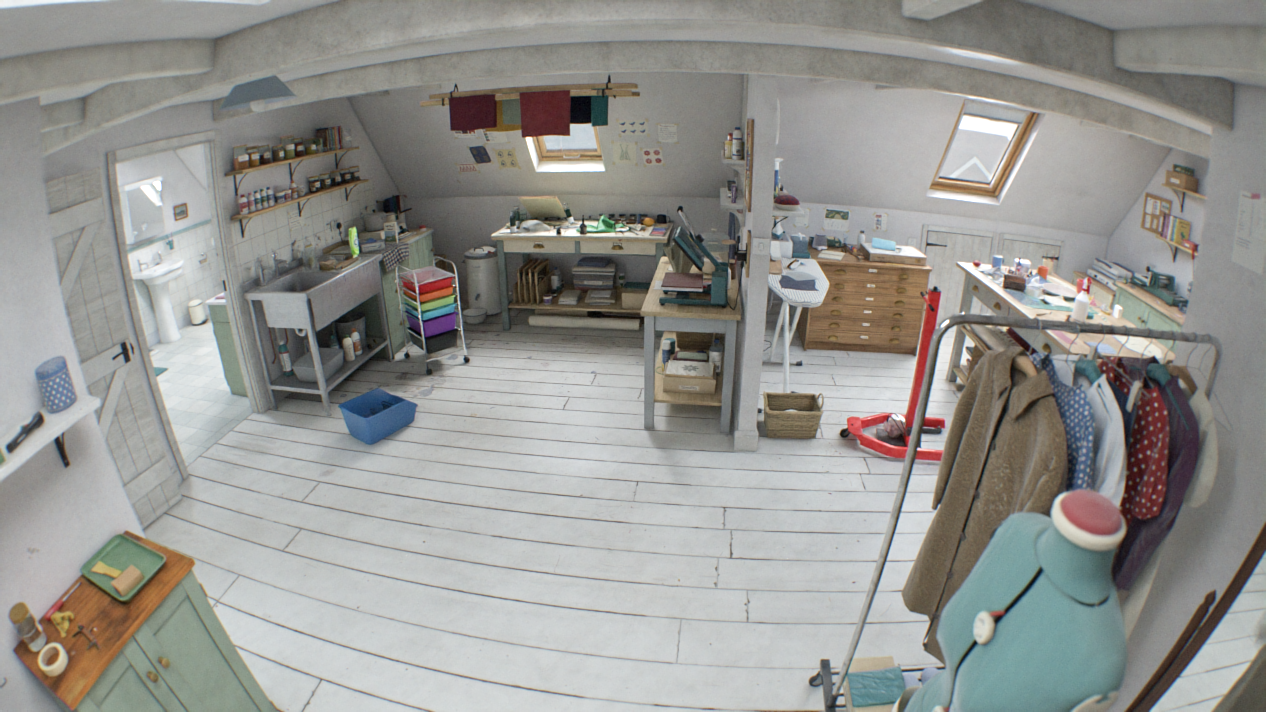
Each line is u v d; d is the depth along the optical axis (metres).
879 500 2.995
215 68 1.299
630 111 4.562
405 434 3.627
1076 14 0.972
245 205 3.320
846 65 2.539
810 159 4.807
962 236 5.180
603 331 5.300
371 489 3.064
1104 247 4.958
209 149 3.045
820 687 1.929
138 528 1.392
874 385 4.284
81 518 1.146
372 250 4.477
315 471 3.185
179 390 4.075
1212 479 0.978
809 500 3.028
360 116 4.712
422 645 2.101
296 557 2.493
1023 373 1.244
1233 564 0.949
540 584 2.475
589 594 2.428
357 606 2.257
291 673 1.857
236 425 3.615
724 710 1.868
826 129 4.481
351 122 4.635
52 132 1.428
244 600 2.171
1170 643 1.140
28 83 0.662
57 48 0.711
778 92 4.219
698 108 4.465
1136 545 1.130
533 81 4.343
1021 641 0.615
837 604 2.326
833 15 1.116
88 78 0.848
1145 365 1.211
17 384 0.932
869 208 5.236
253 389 3.723
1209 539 1.086
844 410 3.936
